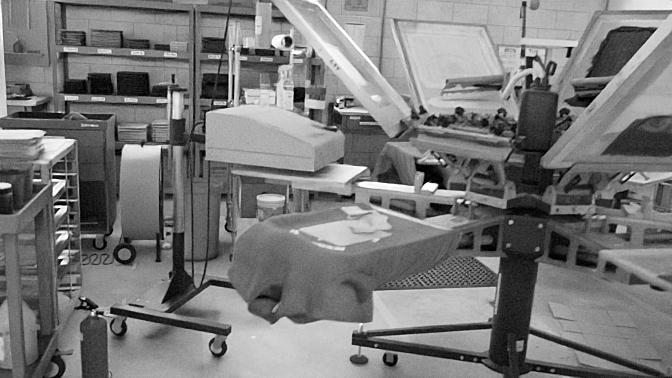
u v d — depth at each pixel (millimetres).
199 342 3067
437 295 3843
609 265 2108
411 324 3406
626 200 5956
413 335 3273
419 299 3764
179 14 5952
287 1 2653
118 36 5464
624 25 3246
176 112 3029
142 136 5708
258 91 4552
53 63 5354
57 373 2636
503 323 2713
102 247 4317
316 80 6380
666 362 3125
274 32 6181
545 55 6849
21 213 2089
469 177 2321
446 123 2308
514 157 2528
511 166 2544
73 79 5655
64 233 3227
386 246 1735
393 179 3882
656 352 3196
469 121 3009
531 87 2557
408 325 3391
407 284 3982
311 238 1832
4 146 2573
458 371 2921
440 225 2210
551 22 6790
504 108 3264
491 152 2087
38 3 5618
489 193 2446
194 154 6285
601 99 1731
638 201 5944
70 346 2957
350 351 3059
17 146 2586
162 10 5889
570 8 6800
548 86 2510
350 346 3112
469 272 4259
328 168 2961
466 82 3128
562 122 2899
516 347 2614
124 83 5573
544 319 3569
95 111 5989
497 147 2135
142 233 4119
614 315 3673
